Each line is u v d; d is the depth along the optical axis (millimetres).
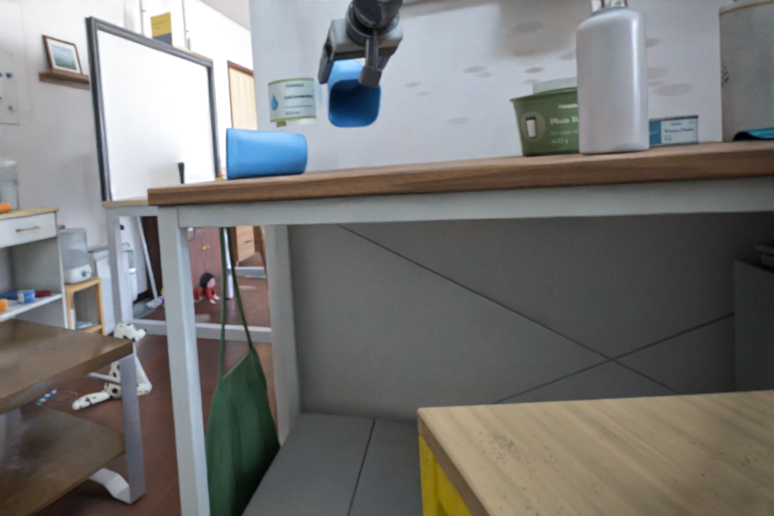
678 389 740
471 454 270
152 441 1767
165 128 3003
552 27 768
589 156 435
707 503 220
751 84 539
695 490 229
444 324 862
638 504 223
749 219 694
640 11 724
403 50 854
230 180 611
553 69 771
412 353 887
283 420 995
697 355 728
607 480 241
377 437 813
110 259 2446
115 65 2585
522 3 781
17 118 2765
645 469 246
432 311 868
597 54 447
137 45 2774
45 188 2947
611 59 440
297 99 696
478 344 843
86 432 1525
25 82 2845
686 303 729
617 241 756
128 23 3801
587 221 769
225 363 2428
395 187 448
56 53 3045
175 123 3113
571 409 308
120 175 2581
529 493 236
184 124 3217
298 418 904
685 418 288
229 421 732
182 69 3225
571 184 396
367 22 545
